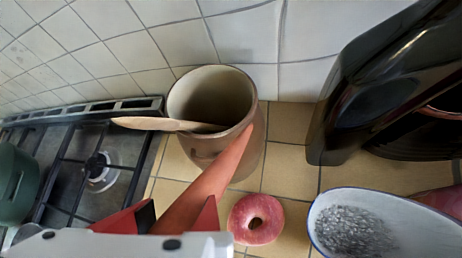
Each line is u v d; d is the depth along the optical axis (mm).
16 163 581
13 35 418
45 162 742
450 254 193
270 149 349
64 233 96
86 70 501
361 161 263
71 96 653
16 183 572
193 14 268
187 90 312
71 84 584
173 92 297
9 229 732
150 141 499
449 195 195
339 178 270
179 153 450
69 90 620
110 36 370
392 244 217
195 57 356
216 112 370
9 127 955
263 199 307
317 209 260
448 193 197
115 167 511
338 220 249
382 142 234
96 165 566
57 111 726
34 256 75
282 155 333
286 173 321
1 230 762
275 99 363
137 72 456
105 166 531
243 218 319
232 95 320
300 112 334
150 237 77
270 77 320
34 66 535
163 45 355
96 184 573
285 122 346
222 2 234
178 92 302
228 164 174
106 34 367
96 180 561
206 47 322
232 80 277
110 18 324
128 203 466
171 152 460
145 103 520
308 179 296
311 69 271
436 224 199
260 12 228
